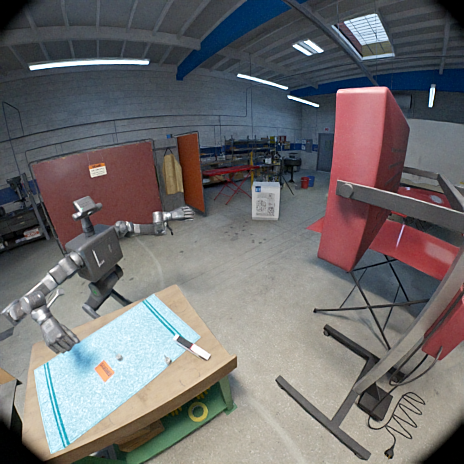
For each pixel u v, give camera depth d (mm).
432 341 445
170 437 708
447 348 396
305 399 935
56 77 2928
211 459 700
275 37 3509
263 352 1411
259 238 3221
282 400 1029
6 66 1977
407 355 1110
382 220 617
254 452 733
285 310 1816
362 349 1185
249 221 3874
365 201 346
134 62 2889
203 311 1859
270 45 3874
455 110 3743
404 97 4757
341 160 378
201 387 510
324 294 1956
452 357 932
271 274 2358
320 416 817
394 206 298
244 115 6917
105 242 956
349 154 358
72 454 246
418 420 656
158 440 684
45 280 630
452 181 2707
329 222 454
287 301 1926
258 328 1643
